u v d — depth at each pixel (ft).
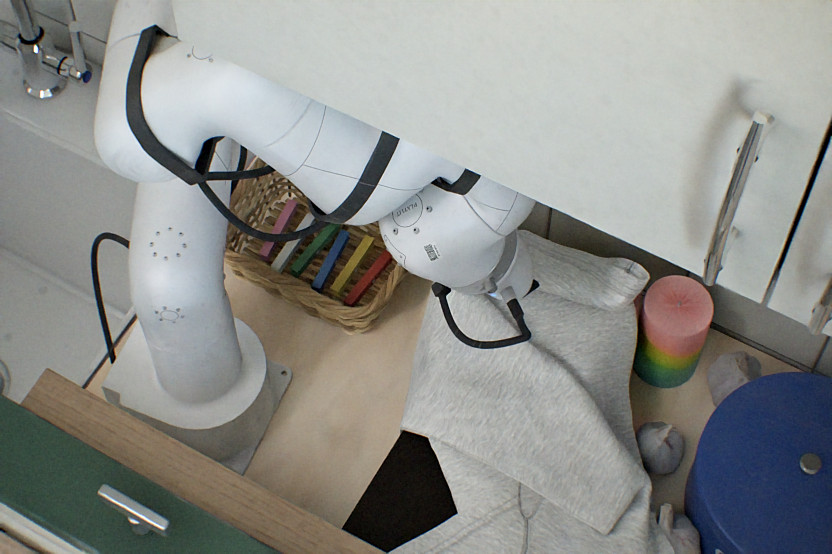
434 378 4.243
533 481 4.077
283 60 2.873
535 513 4.070
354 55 2.737
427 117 2.773
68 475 3.564
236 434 4.412
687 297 4.459
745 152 2.230
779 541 4.083
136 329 4.485
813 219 2.420
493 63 2.543
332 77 2.832
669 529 4.228
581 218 2.771
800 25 2.098
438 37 2.566
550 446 4.144
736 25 2.168
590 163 2.623
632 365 4.689
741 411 4.300
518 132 2.662
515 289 3.942
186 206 3.904
